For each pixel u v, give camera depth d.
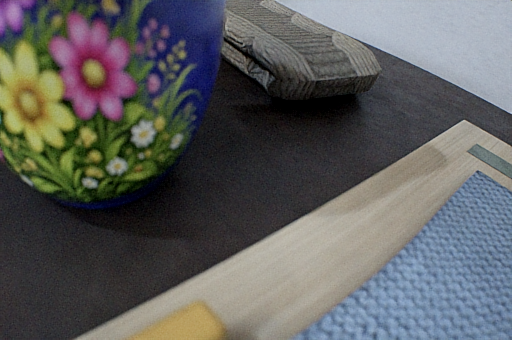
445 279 0.122
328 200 0.163
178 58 0.105
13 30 0.081
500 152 0.206
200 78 0.119
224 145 0.188
